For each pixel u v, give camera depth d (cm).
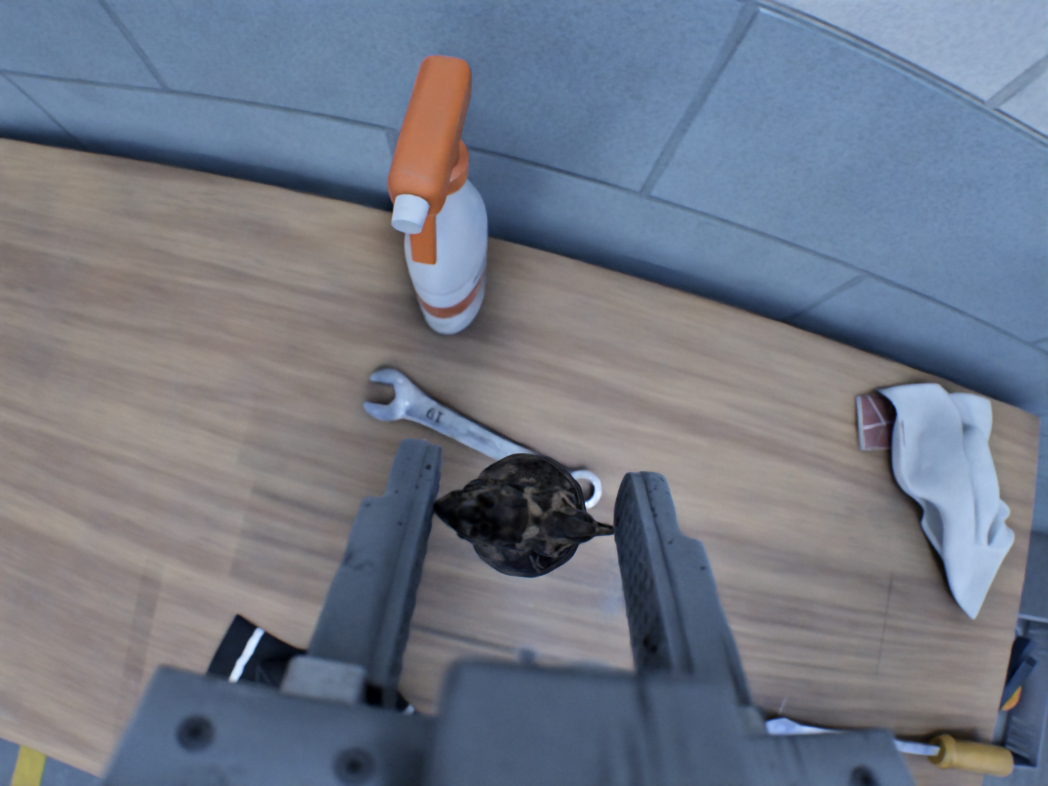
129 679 42.1
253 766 5.9
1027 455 52.8
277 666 42.0
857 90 25.2
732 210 40.2
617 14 25.5
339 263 49.3
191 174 49.5
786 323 52.3
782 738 7.3
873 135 27.9
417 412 47.2
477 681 5.3
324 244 49.5
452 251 34.7
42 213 47.6
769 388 51.0
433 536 46.5
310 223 49.7
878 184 31.8
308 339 48.1
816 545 49.2
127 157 53.9
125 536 44.1
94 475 44.6
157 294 47.5
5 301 45.9
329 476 46.5
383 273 49.5
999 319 41.6
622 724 5.1
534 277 50.6
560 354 49.8
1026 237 30.5
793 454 50.2
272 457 46.3
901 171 29.9
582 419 49.1
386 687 8.8
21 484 43.6
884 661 48.0
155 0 29.1
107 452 45.0
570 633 46.2
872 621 48.5
